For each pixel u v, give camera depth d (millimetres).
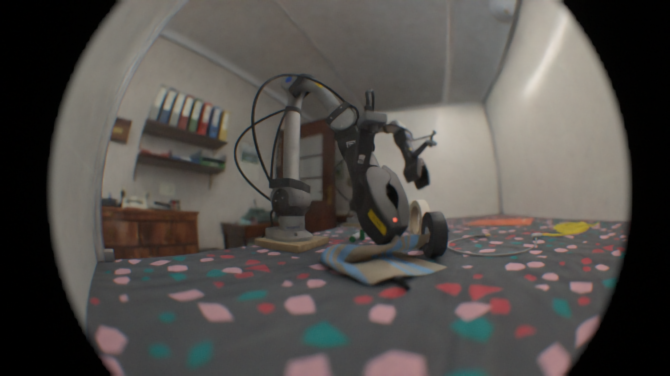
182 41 940
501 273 156
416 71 1925
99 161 91
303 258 329
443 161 1255
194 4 588
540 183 520
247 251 355
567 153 286
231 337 85
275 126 2494
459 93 2220
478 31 980
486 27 874
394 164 1415
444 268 225
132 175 788
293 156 459
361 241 506
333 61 1845
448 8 407
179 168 1180
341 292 183
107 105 75
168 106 879
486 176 1100
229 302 136
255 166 2148
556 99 272
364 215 304
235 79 1758
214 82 1492
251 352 76
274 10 1011
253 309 132
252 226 1534
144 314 61
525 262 157
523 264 154
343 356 82
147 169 928
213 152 1589
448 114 1247
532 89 423
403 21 1164
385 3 976
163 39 718
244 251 352
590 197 159
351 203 940
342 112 415
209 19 858
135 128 767
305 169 2338
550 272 97
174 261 207
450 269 217
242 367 60
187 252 917
